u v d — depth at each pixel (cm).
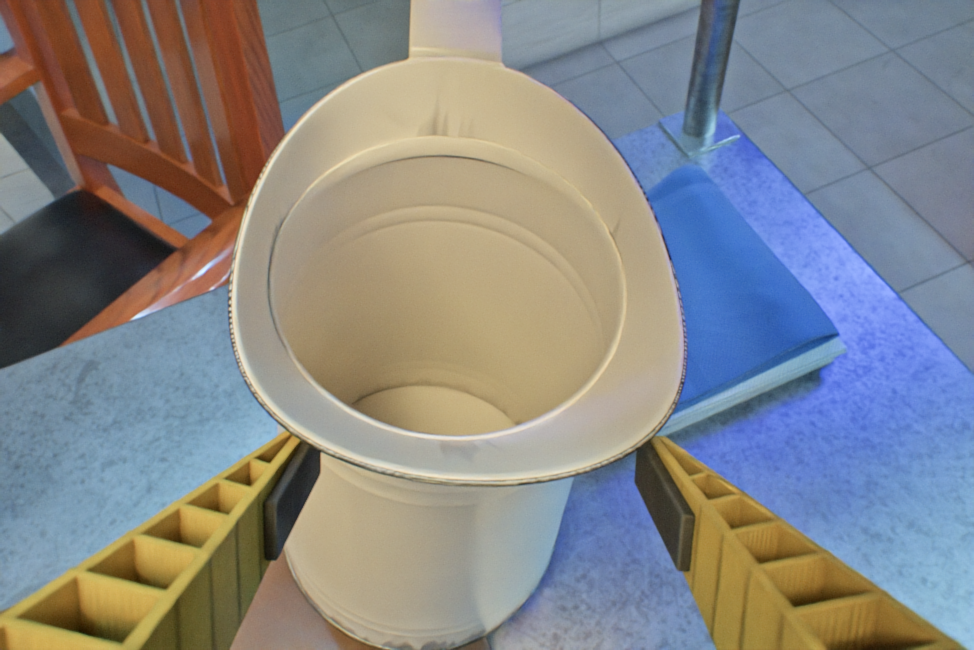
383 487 20.9
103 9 96.0
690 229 48.6
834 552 39.8
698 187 49.5
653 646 38.2
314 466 13.6
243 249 16.6
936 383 44.5
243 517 10.1
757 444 43.5
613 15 197.5
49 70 110.9
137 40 94.5
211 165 100.4
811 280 49.4
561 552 41.3
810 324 43.6
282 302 23.0
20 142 161.5
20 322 101.7
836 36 193.6
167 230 119.4
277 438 13.3
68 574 8.2
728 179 54.9
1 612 41.2
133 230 114.8
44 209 119.3
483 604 31.4
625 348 18.6
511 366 35.9
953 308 146.3
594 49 200.7
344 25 218.1
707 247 47.7
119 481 46.4
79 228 113.5
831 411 44.2
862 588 8.6
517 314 31.1
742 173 55.1
